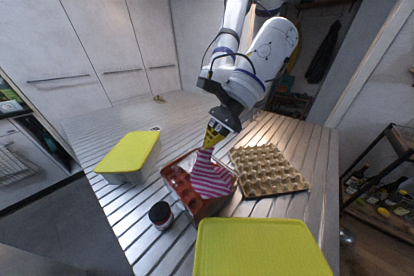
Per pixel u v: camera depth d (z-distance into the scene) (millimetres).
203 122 1039
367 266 927
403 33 789
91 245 1040
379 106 984
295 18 2320
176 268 357
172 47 1889
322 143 797
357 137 1147
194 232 417
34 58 1032
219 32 487
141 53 1605
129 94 1662
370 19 1539
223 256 293
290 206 486
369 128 1074
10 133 1068
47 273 644
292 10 2297
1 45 911
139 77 1684
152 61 1740
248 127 965
